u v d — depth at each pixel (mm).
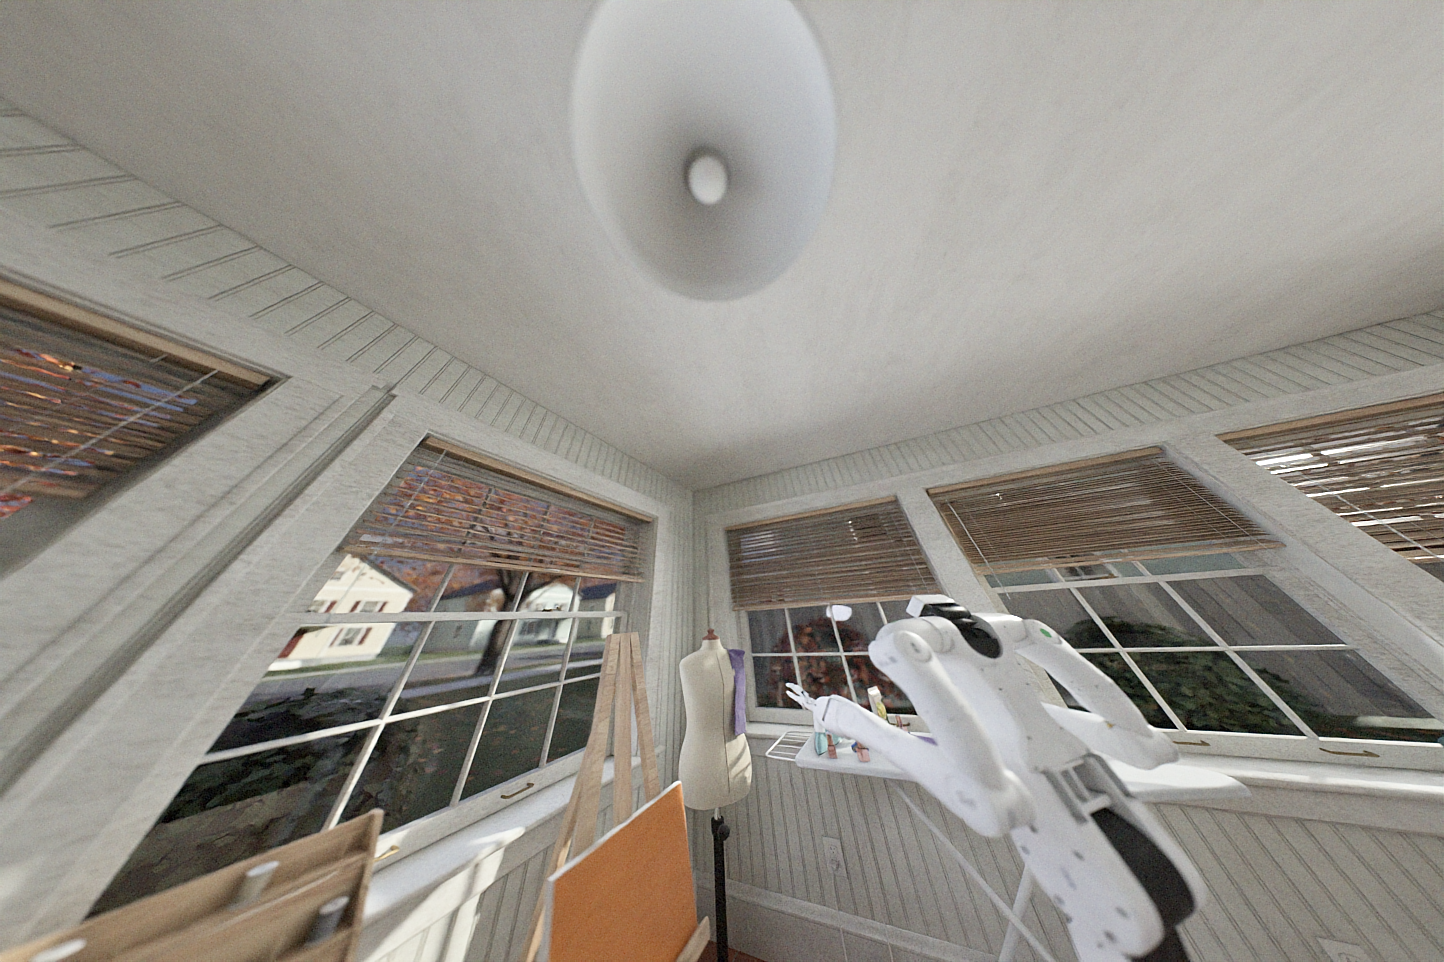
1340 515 1094
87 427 569
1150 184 818
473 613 1048
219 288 744
